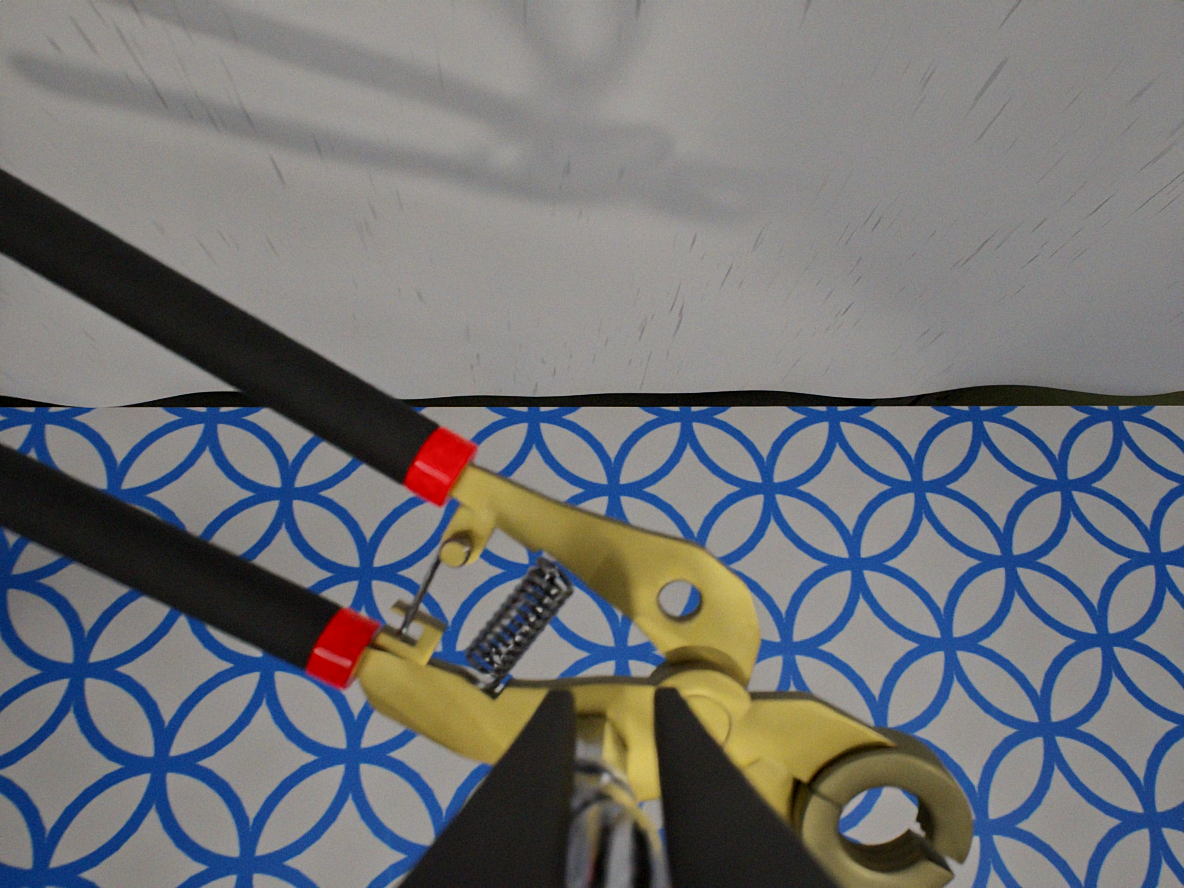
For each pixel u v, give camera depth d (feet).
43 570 1.355
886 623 1.441
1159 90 0.829
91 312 1.192
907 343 1.372
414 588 1.394
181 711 1.294
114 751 1.266
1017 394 2.653
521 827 0.240
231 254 1.064
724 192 0.979
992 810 1.342
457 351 1.351
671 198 0.983
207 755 1.274
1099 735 1.402
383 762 1.291
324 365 0.456
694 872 0.219
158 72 0.768
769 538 1.480
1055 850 1.328
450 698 0.472
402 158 0.886
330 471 1.457
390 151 0.874
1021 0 0.735
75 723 1.276
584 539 0.465
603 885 0.265
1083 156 0.924
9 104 0.811
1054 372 1.580
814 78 0.810
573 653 1.377
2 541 1.366
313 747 1.291
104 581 1.356
